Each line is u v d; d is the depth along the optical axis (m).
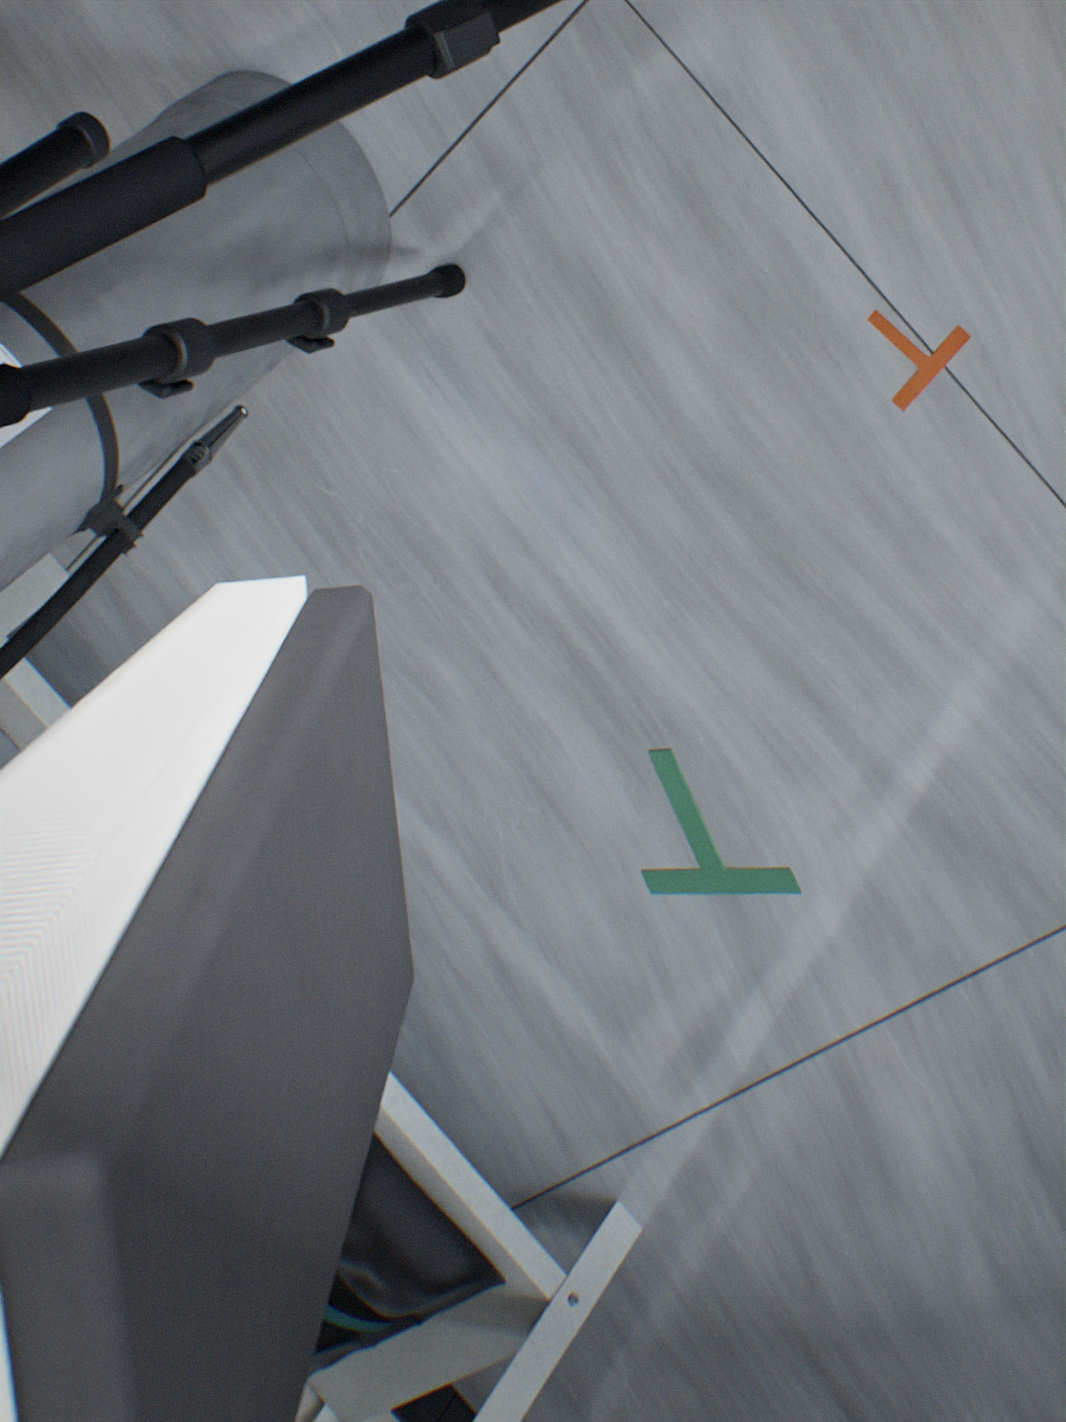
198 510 2.162
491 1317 2.293
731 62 1.655
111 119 1.986
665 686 1.968
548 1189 2.369
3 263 1.156
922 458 1.730
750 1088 2.147
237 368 1.753
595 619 1.973
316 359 1.996
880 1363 2.232
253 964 0.052
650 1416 2.458
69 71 1.984
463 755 2.135
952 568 1.763
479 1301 2.291
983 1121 2.016
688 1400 2.412
